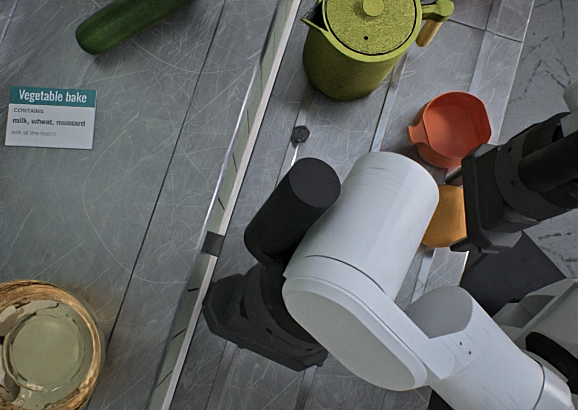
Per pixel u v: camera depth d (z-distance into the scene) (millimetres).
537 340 908
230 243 756
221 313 517
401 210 371
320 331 369
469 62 802
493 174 620
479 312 396
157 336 633
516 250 1407
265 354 532
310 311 356
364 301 333
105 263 641
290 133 778
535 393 407
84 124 656
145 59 672
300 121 778
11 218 643
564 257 1584
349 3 640
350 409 736
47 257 639
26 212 644
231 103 670
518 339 997
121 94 666
